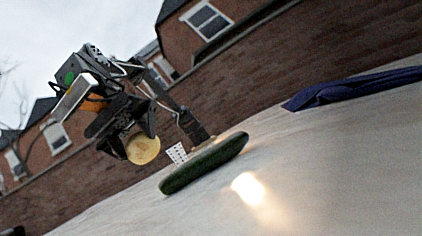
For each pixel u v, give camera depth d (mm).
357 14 2161
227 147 300
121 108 309
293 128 293
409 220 93
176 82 3089
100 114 339
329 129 229
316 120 286
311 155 178
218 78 2745
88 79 287
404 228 90
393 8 2081
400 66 512
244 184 182
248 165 229
